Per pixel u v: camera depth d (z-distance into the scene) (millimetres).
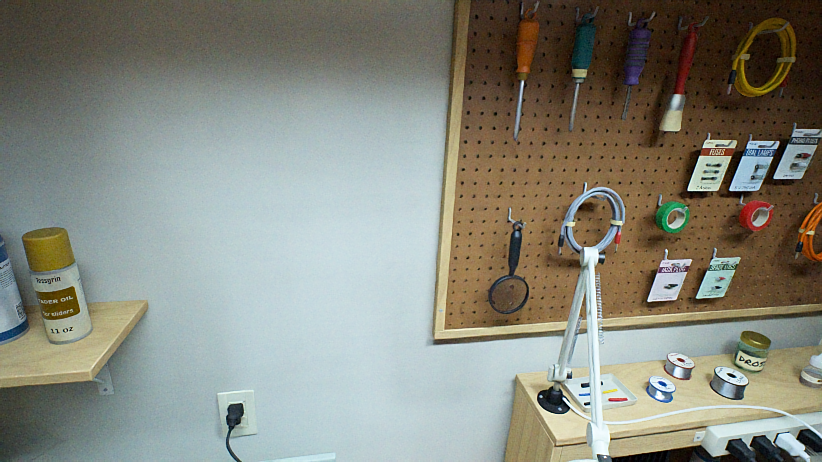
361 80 701
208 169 704
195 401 848
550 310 914
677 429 842
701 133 835
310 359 865
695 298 982
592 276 687
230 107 678
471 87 720
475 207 797
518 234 775
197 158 695
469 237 816
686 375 962
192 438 876
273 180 730
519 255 792
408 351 904
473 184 781
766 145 826
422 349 910
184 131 677
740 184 864
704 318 1004
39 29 598
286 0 642
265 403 881
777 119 857
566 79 746
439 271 826
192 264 753
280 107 692
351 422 941
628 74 719
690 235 916
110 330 662
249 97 678
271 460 909
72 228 695
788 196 931
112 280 736
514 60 718
